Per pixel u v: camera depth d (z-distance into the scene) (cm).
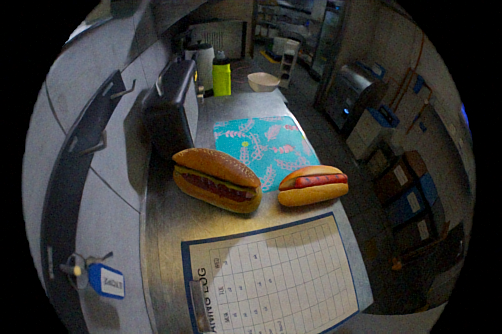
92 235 10.6
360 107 154.6
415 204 94.6
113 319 8.3
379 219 137.0
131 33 15.9
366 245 122.5
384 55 107.7
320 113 220.4
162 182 31.8
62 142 6.6
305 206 31.5
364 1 55.8
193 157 23.9
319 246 27.0
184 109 24.7
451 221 56.3
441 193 77.8
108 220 14.3
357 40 117.9
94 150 9.5
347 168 168.2
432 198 76.6
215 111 44.9
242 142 38.7
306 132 191.7
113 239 14.4
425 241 77.9
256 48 398.1
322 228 28.8
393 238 125.5
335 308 20.9
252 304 21.6
